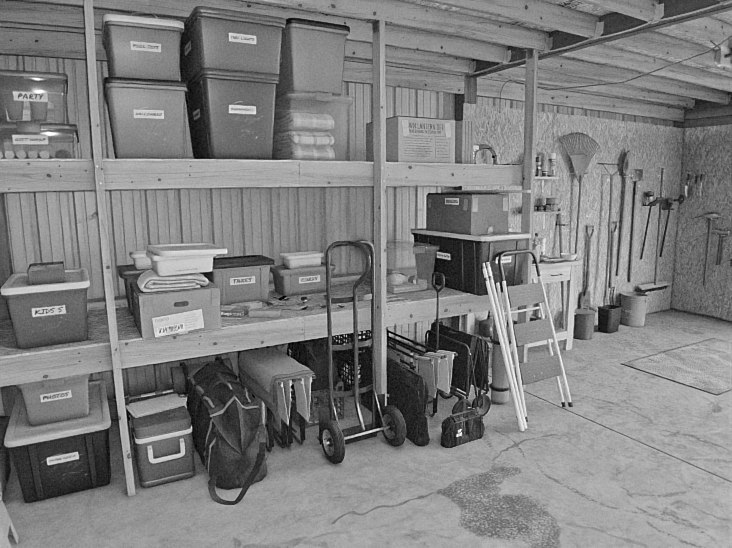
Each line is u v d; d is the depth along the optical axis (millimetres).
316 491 2716
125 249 3493
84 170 2424
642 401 3784
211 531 2382
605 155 5566
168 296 2672
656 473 2805
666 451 3041
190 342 2793
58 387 2651
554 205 5047
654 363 4591
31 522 2411
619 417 3529
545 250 5298
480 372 3506
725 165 5865
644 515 2438
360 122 4227
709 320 6061
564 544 2257
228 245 3839
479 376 3529
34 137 2349
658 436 3234
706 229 6136
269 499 2643
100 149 2368
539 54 3762
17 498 2606
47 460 2567
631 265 6012
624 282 6054
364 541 2313
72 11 2921
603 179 5603
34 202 3198
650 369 4440
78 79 3203
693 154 6186
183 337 2770
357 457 3067
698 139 6112
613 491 2652
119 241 3465
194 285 2756
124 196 3441
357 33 3390
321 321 3168
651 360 4674
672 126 6382
